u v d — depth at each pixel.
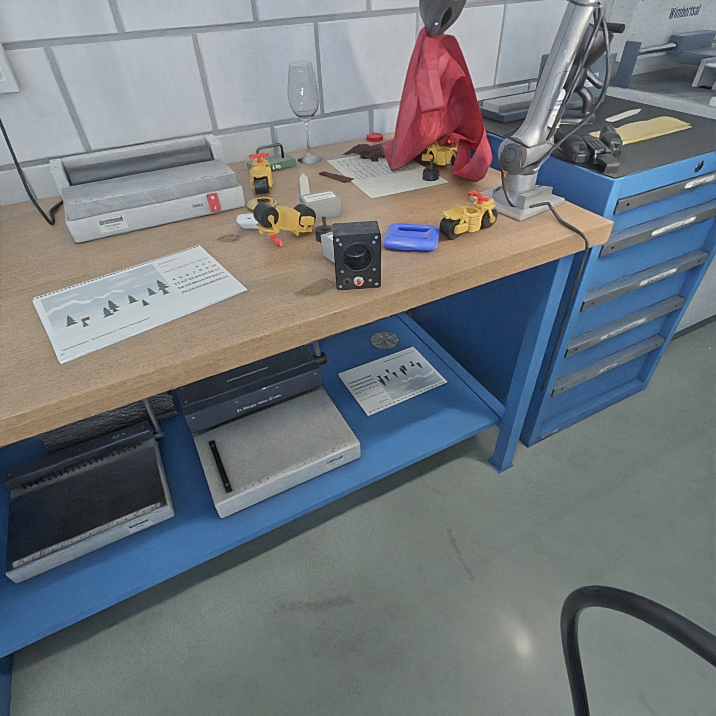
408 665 1.109
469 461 1.544
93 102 1.111
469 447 1.588
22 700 1.083
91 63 1.069
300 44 1.242
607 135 1.053
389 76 1.400
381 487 1.480
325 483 1.252
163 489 1.189
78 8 1.008
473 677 1.087
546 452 1.562
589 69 1.237
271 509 1.198
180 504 1.218
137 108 1.158
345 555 1.316
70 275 0.857
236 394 1.306
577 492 1.444
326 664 1.116
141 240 0.957
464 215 0.889
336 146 1.385
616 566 1.270
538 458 1.545
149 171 1.051
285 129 1.349
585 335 1.359
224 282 0.814
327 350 1.673
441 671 1.098
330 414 1.345
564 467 1.515
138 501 1.164
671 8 1.555
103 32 1.048
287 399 1.396
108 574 1.085
